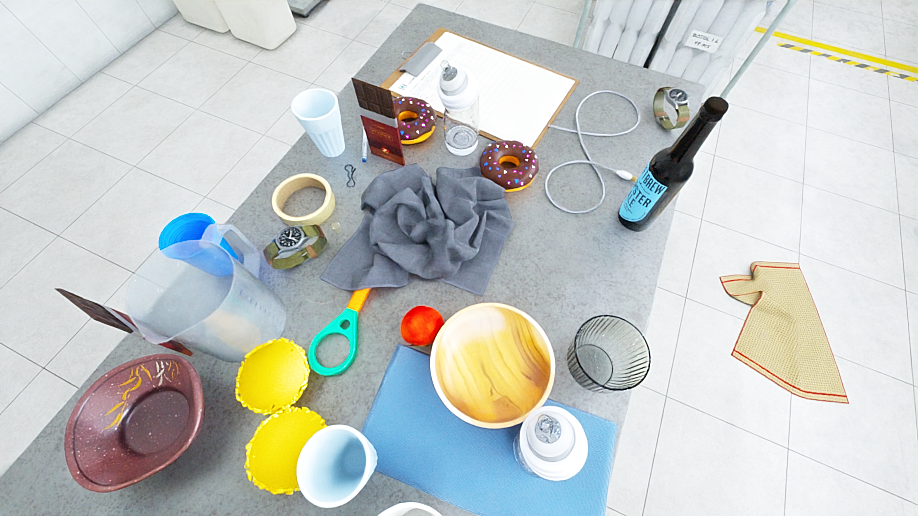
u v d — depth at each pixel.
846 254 1.594
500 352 0.505
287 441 0.439
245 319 0.531
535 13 2.312
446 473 0.448
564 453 0.327
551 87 0.750
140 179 1.694
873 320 1.464
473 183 0.592
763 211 1.684
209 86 1.969
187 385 0.458
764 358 1.386
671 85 0.767
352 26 2.218
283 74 2.021
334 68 2.051
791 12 2.370
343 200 0.624
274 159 1.761
